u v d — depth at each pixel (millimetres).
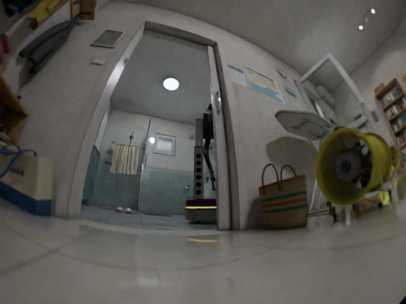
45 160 434
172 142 4150
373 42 1402
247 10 1873
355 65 2193
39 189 373
